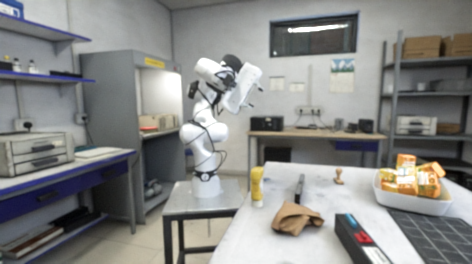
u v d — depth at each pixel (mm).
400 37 2311
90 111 2098
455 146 2674
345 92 2925
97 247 1782
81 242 1848
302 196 934
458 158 2677
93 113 2091
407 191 762
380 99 2823
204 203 1090
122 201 2132
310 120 3091
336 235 660
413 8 2614
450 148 2690
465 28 2508
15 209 1130
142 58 2004
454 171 2509
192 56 3448
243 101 870
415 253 580
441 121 2680
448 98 2633
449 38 2291
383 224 718
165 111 2767
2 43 1530
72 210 1941
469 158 2651
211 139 1142
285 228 661
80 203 2077
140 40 2827
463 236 647
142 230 2015
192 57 3450
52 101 1848
